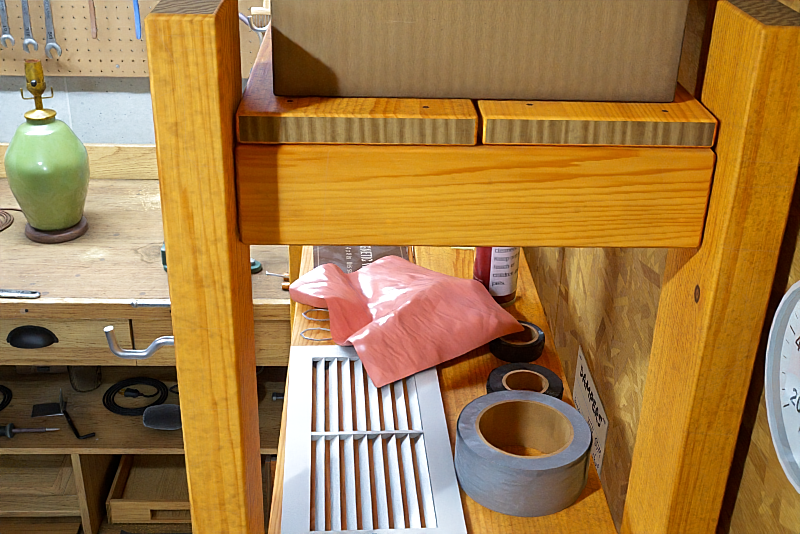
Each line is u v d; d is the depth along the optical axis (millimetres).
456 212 573
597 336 1053
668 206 577
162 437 2150
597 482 822
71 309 1879
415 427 880
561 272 1247
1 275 1961
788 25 509
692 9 756
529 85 571
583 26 556
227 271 557
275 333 1980
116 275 1975
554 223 579
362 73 563
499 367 942
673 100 581
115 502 2273
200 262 554
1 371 2362
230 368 587
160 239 2130
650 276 863
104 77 2335
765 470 615
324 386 929
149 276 1975
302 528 753
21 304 1869
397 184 564
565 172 564
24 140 2001
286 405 908
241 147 551
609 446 999
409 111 552
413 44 557
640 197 574
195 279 558
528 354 980
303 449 840
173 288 560
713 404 614
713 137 563
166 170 527
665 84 574
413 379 944
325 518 773
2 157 2391
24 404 2244
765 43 508
